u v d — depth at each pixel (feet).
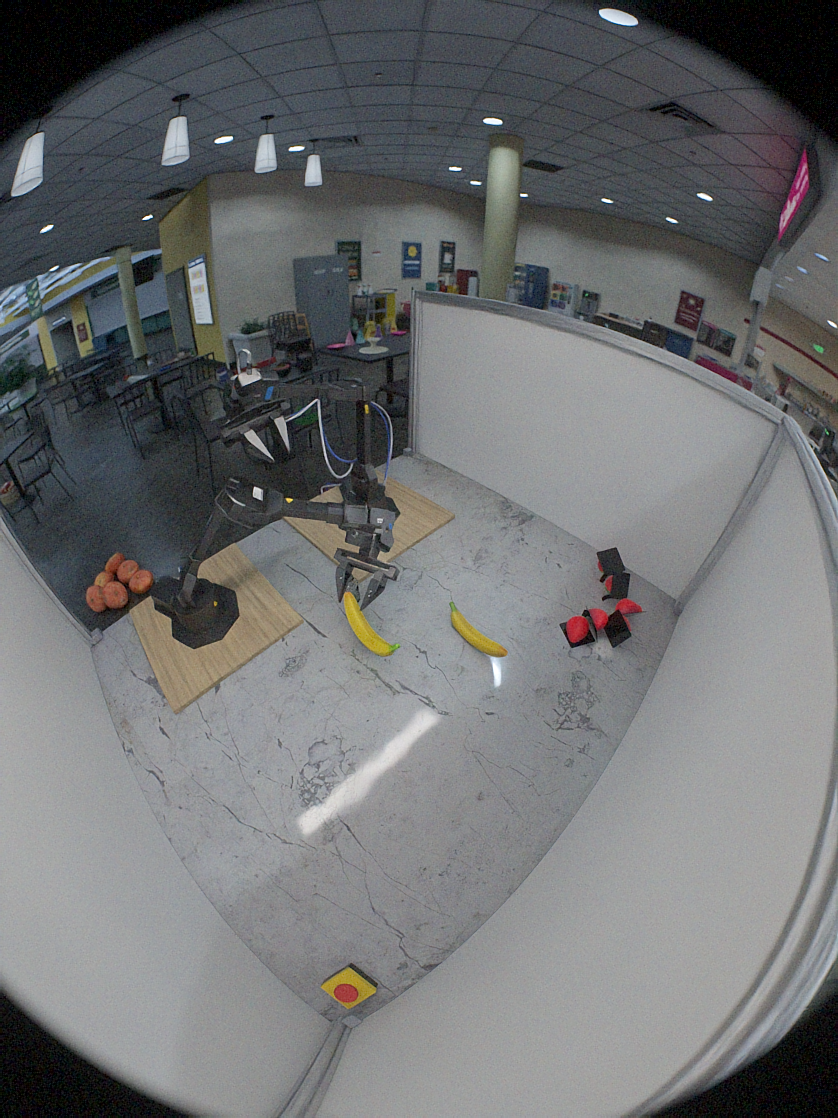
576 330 2.567
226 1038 0.385
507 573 3.502
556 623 3.109
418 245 20.955
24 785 0.740
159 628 2.829
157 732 2.232
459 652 2.902
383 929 1.486
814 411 14.606
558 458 3.553
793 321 12.561
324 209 14.645
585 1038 0.247
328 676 2.715
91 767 1.445
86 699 1.967
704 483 2.548
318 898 1.600
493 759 2.307
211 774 2.089
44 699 1.355
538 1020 0.415
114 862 0.979
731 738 0.911
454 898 1.646
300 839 1.867
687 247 15.172
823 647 0.621
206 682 2.531
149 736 2.196
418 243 20.827
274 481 9.304
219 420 8.838
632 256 18.704
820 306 7.377
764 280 8.329
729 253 13.081
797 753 0.507
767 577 1.345
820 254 3.030
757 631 1.189
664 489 2.875
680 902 0.507
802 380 14.558
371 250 18.880
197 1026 0.364
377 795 2.120
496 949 1.075
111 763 1.734
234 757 2.204
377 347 10.316
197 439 11.307
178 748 2.178
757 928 0.219
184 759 2.129
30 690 1.241
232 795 2.011
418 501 4.139
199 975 0.713
